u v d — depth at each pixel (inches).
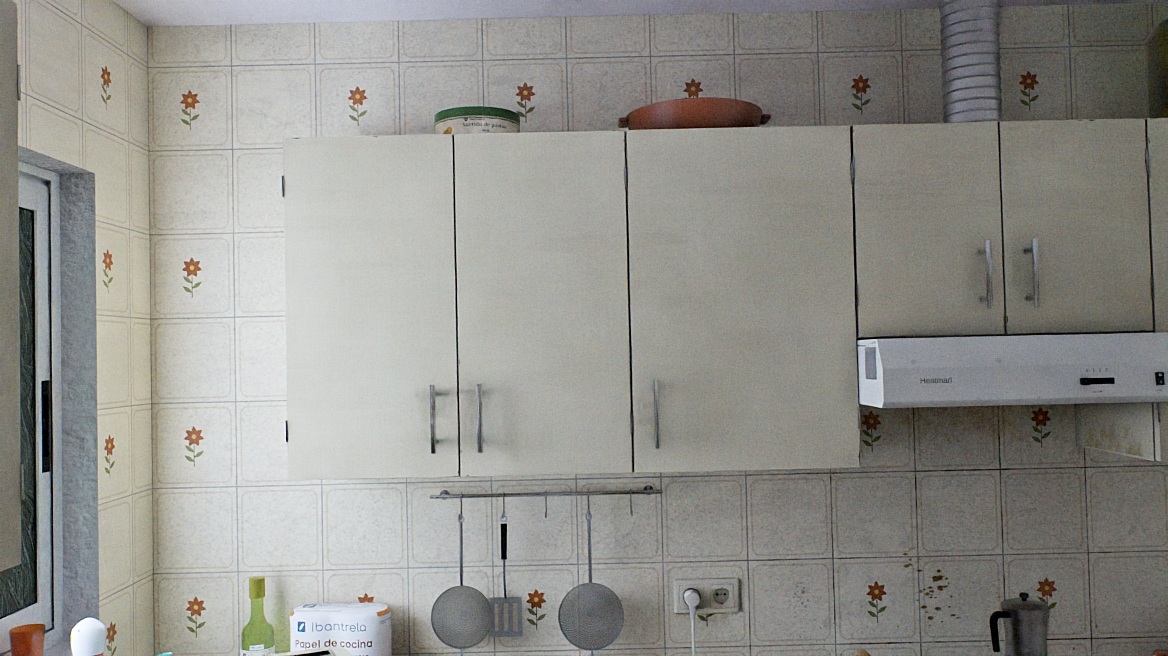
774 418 76.04
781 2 87.55
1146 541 88.63
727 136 76.64
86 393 79.25
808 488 88.78
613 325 76.25
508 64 89.87
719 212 76.48
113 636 81.02
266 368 89.13
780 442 75.99
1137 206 76.46
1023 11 89.96
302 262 76.41
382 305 76.31
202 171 89.63
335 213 76.51
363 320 76.28
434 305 76.30
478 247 76.42
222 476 88.87
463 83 89.83
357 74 89.86
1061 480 88.78
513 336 76.23
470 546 88.67
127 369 84.58
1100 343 71.02
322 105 89.78
